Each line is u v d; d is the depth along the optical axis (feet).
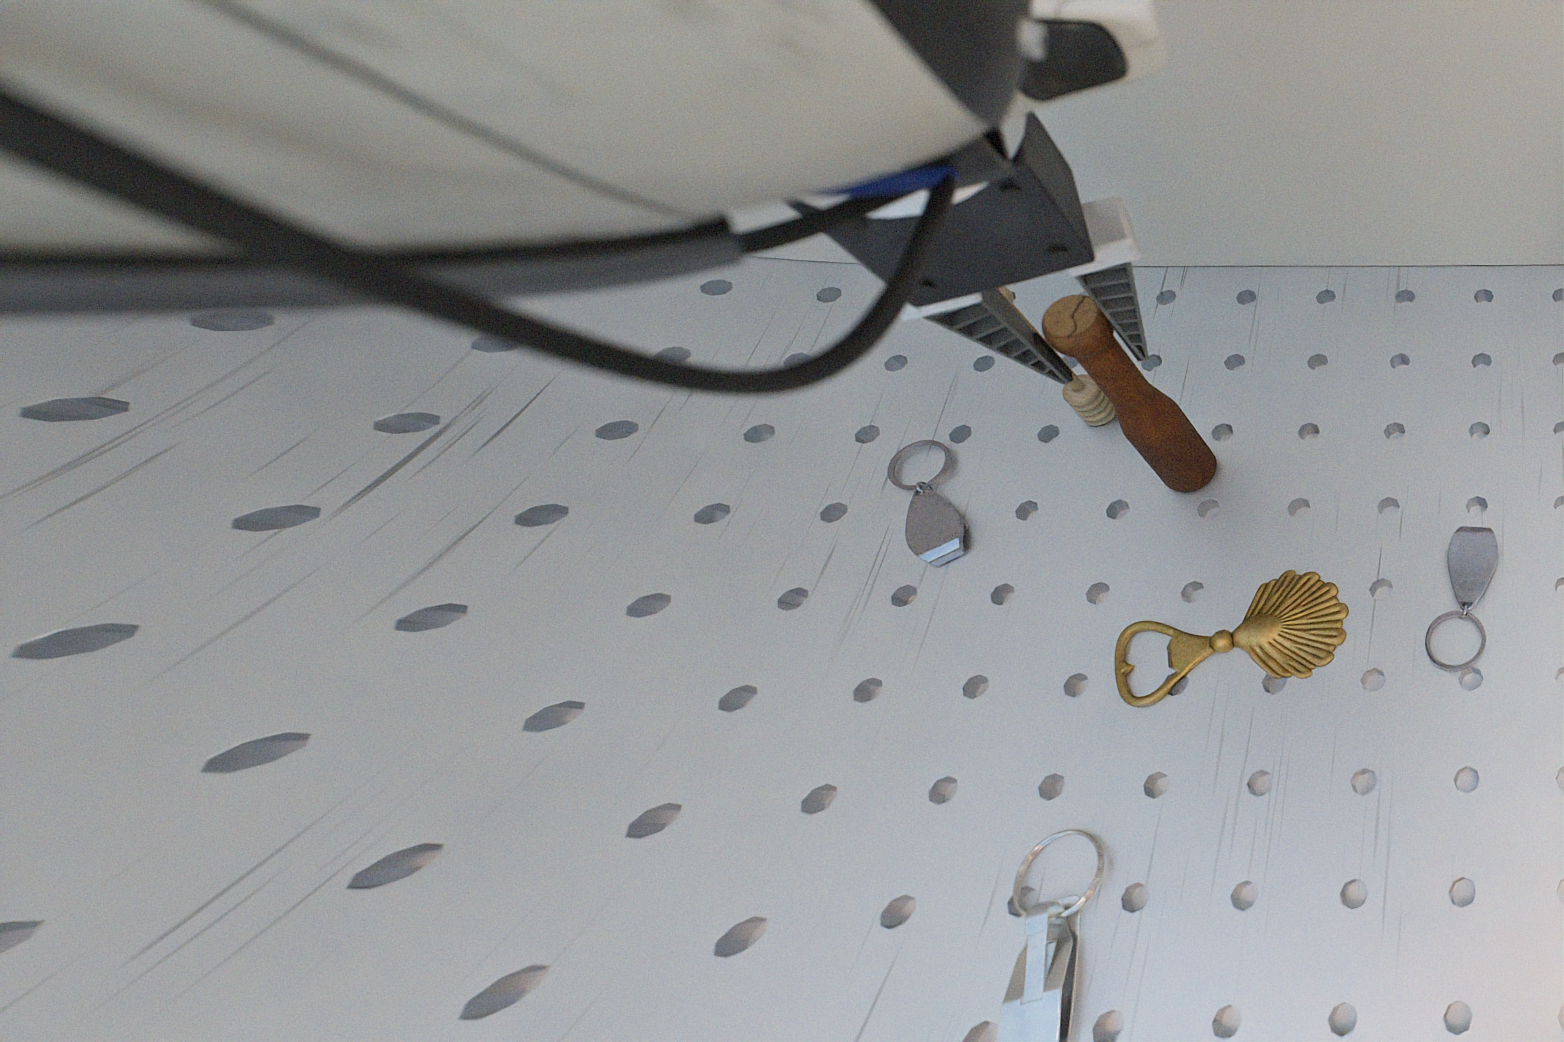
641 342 1.821
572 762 1.488
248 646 1.581
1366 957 1.336
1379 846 1.404
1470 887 1.414
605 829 1.445
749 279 1.895
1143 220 1.800
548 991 1.368
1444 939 1.346
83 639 1.609
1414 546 1.630
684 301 1.866
